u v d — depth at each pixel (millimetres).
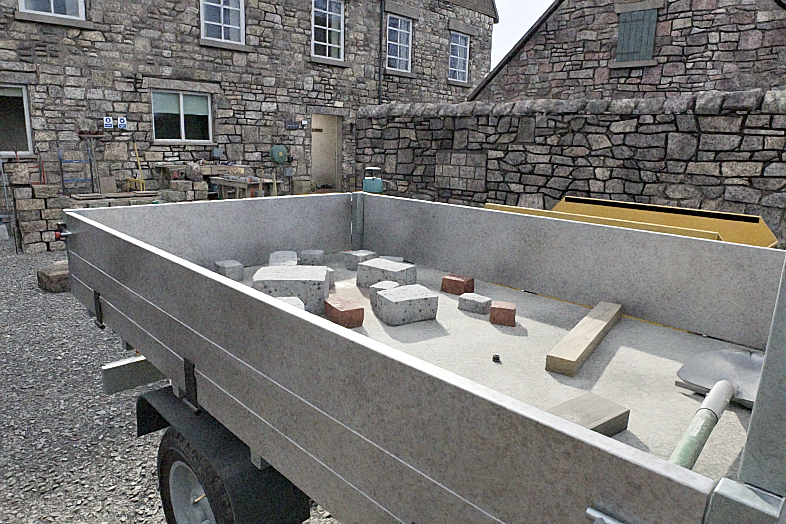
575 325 1728
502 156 6748
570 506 490
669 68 9571
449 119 7265
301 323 781
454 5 15489
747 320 1560
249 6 11010
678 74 9471
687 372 1307
